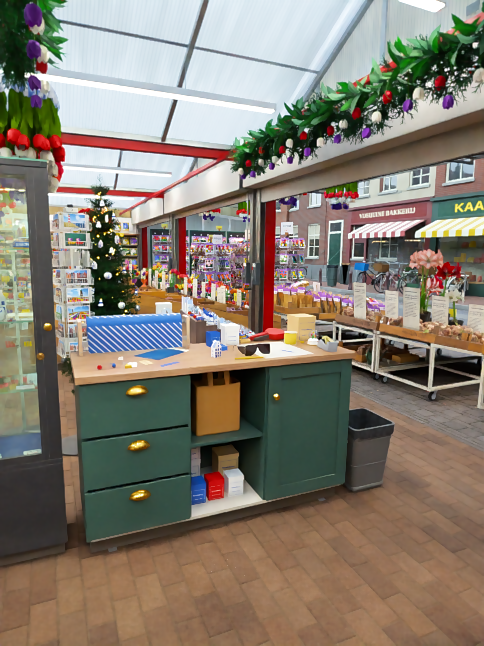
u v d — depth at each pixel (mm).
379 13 2924
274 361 2235
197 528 2300
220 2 2844
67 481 2752
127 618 1718
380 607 1788
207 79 3429
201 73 3364
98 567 1999
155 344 2379
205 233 10947
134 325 2326
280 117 2821
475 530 2303
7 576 1929
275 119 3988
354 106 2132
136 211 9653
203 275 8862
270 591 1871
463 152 2222
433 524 2356
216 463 2606
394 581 1935
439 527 2333
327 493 2615
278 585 1906
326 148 3025
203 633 1655
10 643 1592
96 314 3851
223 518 2356
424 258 5095
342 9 3033
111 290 3888
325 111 2364
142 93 3454
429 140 2417
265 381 2274
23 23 1532
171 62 3224
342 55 3311
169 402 2061
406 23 2712
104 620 1706
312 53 3353
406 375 5325
